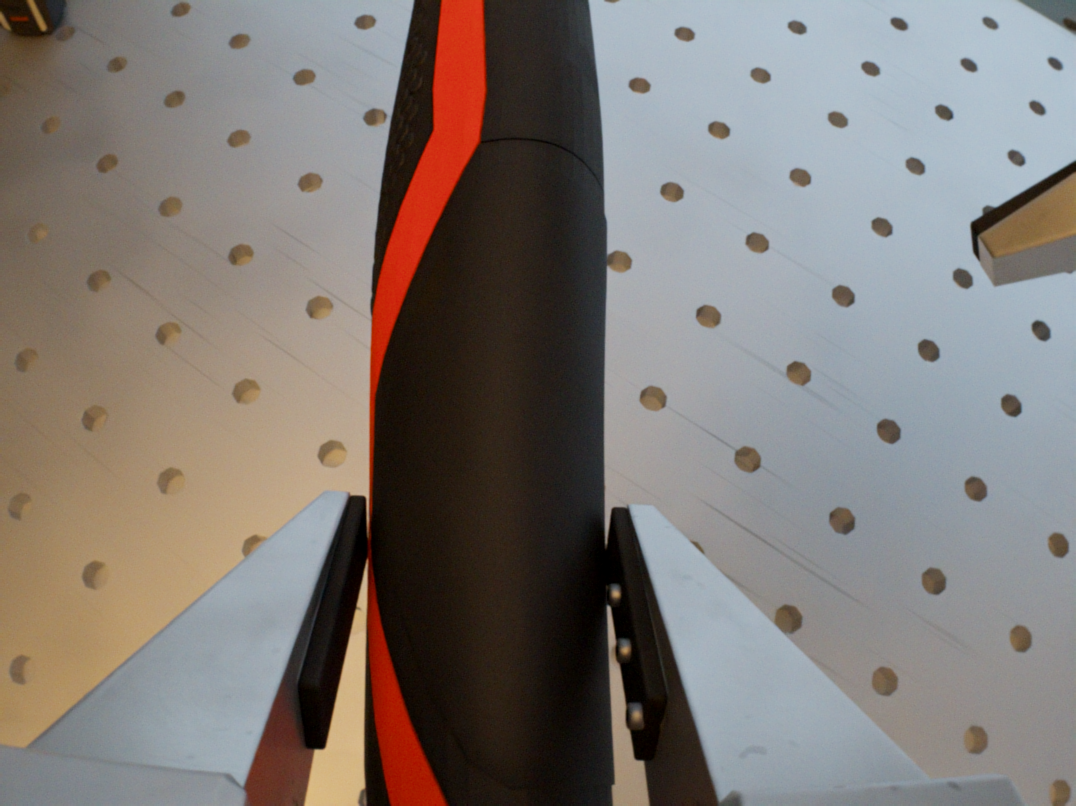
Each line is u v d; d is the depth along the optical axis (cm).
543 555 9.2
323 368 37.2
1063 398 39.1
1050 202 8.1
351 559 9.1
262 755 6.1
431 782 8.3
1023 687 33.7
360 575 9.9
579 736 8.6
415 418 10.0
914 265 41.3
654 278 39.9
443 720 8.5
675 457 36.7
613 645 33.6
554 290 10.6
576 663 8.9
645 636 8.3
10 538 33.4
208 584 33.4
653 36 45.8
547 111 11.7
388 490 9.9
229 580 8.0
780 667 7.3
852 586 35.0
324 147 41.6
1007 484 37.2
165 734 5.9
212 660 6.8
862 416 38.0
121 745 5.7
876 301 40.3
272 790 6.4
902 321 40.0
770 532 35.7
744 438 37.2
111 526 34.0
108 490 34.5
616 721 32.5
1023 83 47.1
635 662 8.2
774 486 36.5
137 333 37.3
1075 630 34.8
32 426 35.3
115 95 42.3
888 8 48.4
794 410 37.9
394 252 11.5
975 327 40.2
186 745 5.8
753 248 42.4
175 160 40.9
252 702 6.4
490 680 8.5
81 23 44.3
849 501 36.4
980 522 36.4
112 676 6.5
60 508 34.1
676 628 7.8
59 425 35.4
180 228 39.4
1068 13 50.2
